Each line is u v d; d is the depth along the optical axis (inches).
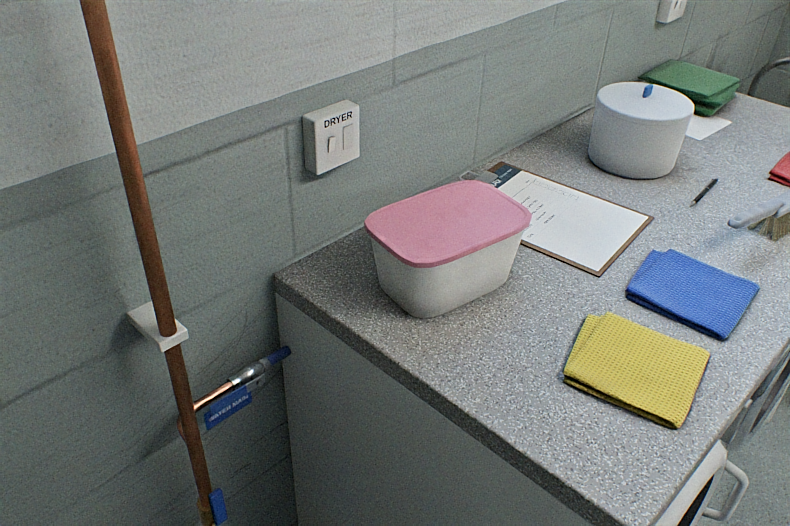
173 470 43.20
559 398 34.13
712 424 33.06
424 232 37.63
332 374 41.78
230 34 32.45
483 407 33.51
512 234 38.10
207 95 32.99
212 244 37.35
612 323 38.11
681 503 40.92
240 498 49.95
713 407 33.95
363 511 47.03
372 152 43.72
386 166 45.38
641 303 40.08
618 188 51.33
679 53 73.26
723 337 37.74
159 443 41.19
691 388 34.29
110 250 32.85
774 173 52.69
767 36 93.02
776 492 71.95
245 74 34.06
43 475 35.86
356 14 37.63
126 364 36.65
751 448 76.54
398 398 37.41
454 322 38.53
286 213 40.47
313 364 43.05
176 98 31.85
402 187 47.69
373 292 40.48
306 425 47.80
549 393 34.38
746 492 71.85
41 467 35.54
